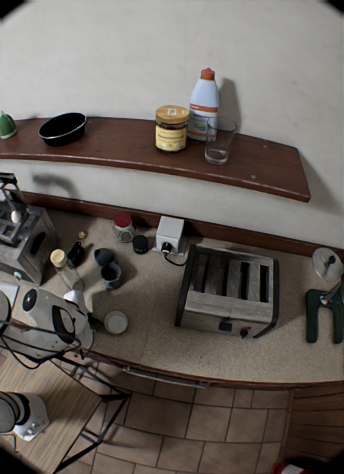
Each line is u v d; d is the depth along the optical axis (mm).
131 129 666
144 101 659
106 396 781
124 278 959
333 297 898
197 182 878
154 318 869
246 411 1337
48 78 610
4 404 371
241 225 1010
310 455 780
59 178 994
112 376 1470
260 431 1231
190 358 785
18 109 715
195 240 1082
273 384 719
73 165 919
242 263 798
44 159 608
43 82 622
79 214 1143
